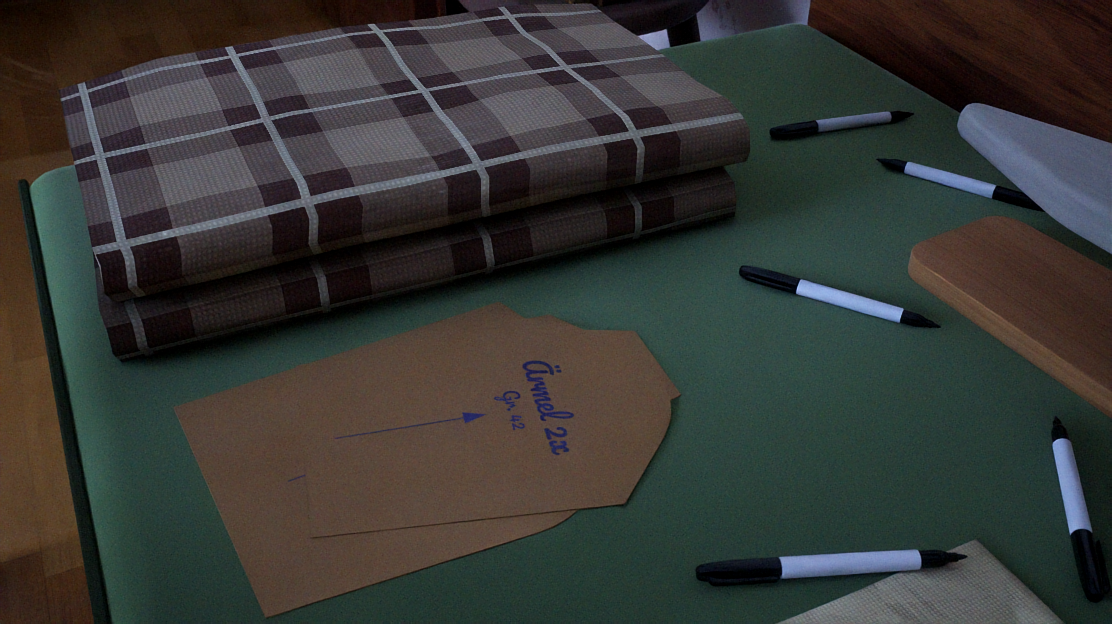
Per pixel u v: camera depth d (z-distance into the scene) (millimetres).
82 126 733
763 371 657
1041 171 639
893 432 614
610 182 716
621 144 713
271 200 646
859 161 867
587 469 587
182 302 646
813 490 578
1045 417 625
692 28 1210
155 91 763
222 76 775
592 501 568
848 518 562
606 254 758
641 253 759
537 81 773
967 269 717
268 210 641
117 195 652
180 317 645
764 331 689
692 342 679
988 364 663
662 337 683
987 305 685
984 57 936
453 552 541
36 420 1277
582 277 735
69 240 770
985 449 604
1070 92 865
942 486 581
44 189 832
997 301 688
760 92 968
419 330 686
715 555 542
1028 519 562
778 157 872
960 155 876
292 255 652
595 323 694
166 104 741
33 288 1490
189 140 709
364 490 574
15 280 1505
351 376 649
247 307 658
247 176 667
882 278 736
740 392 641
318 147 698
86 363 662
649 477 585
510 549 544
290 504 567
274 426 614
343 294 678
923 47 999
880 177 847
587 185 709
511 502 568
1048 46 873
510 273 739
